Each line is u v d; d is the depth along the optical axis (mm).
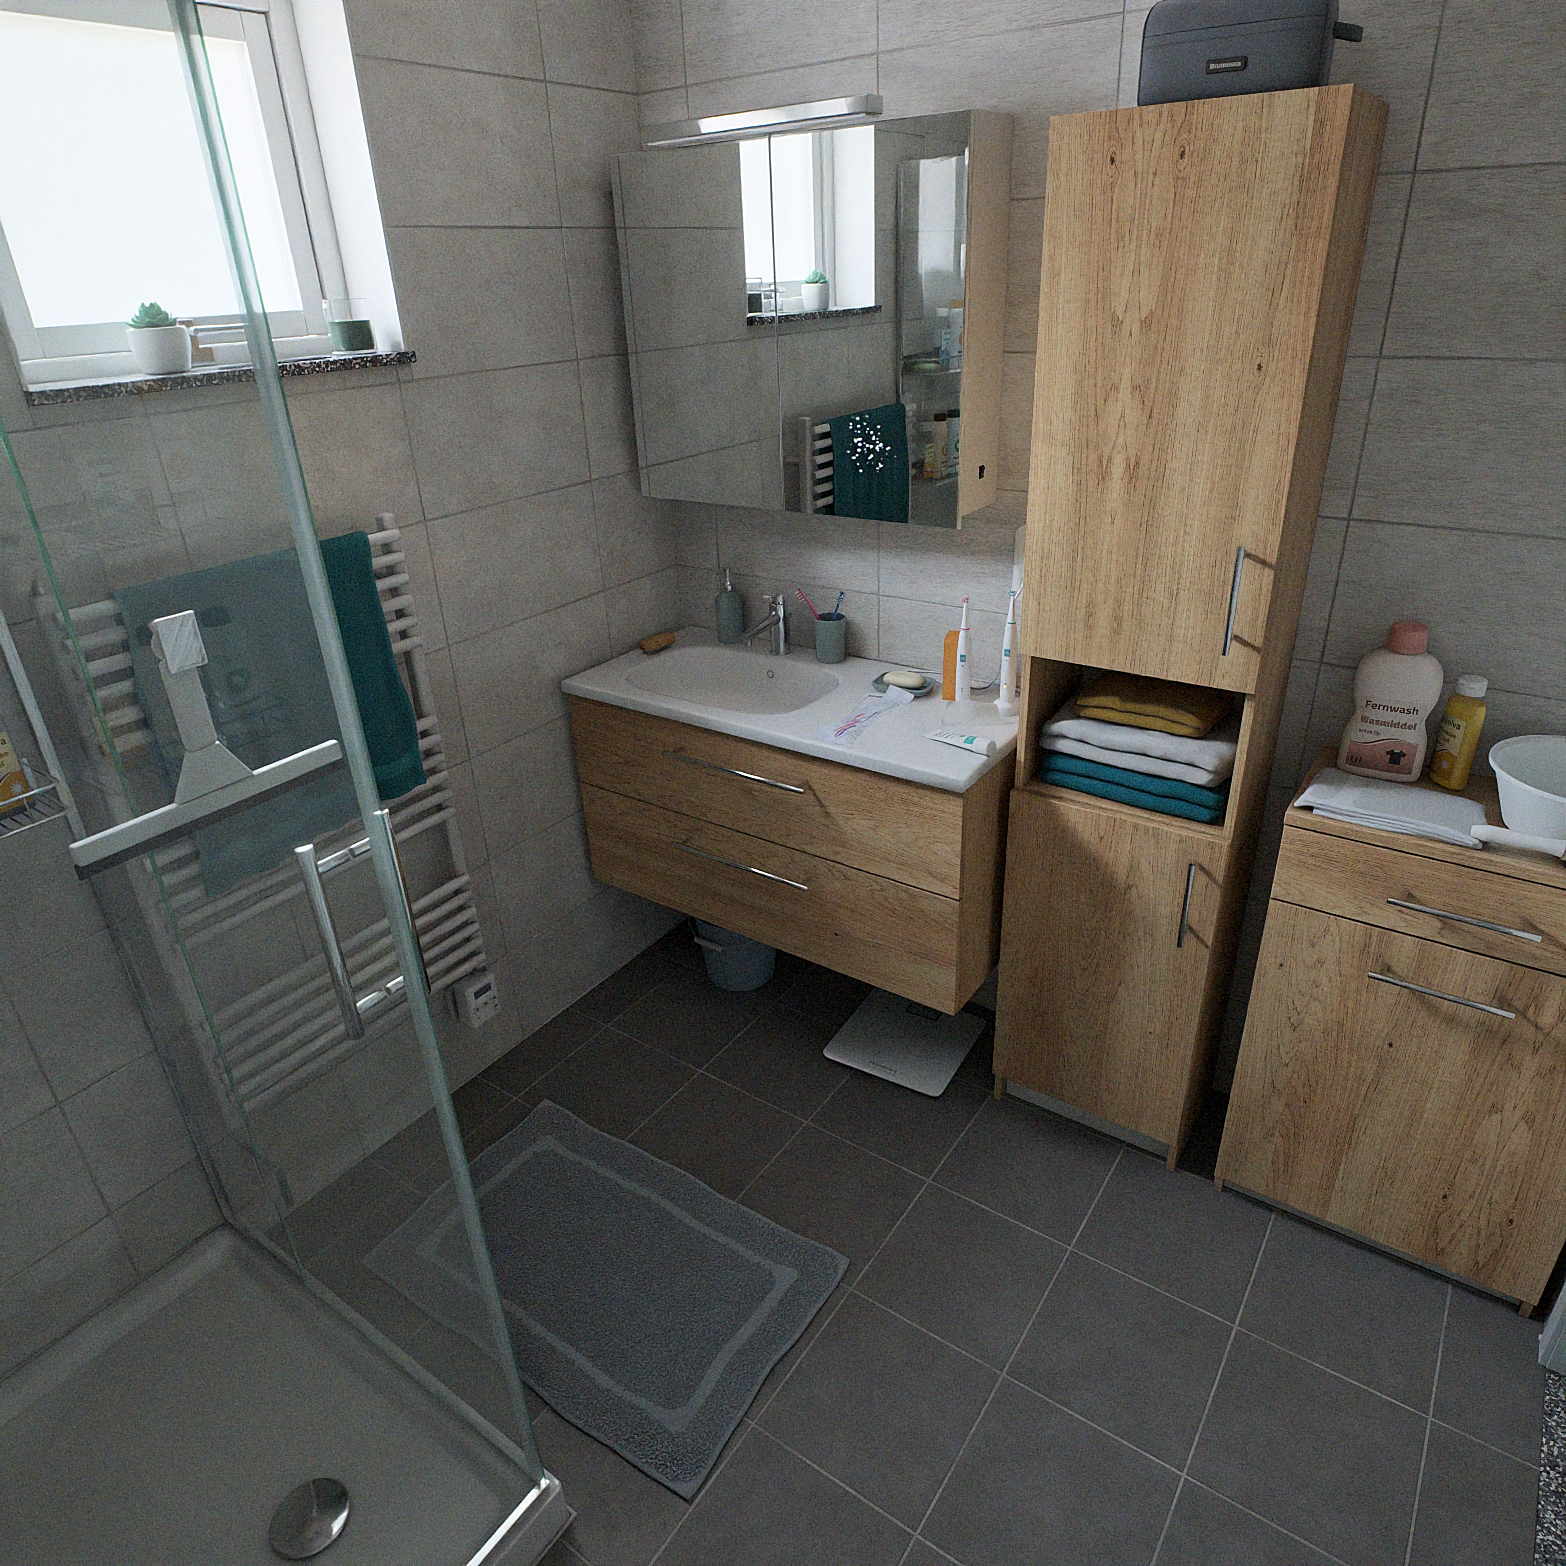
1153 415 1545
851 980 2704
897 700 2143
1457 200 1474
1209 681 1650
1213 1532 1491
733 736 2105
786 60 1961
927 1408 1677
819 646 2354
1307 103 1293
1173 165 1405
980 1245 1956
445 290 1912
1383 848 1593
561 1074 2426
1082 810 1873
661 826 2346
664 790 2292
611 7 2068
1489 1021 1598
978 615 2182
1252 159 1350
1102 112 1429
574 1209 2058
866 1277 1903
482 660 2180
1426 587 1686
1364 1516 1500
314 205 1814
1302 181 1328
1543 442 1525
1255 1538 1481
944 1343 1779
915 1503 1546
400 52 1738
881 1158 2160
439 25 1783
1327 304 1417
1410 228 1518
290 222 1799
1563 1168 1616
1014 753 1995
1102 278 1512
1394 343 1584
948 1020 2509
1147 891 1859
